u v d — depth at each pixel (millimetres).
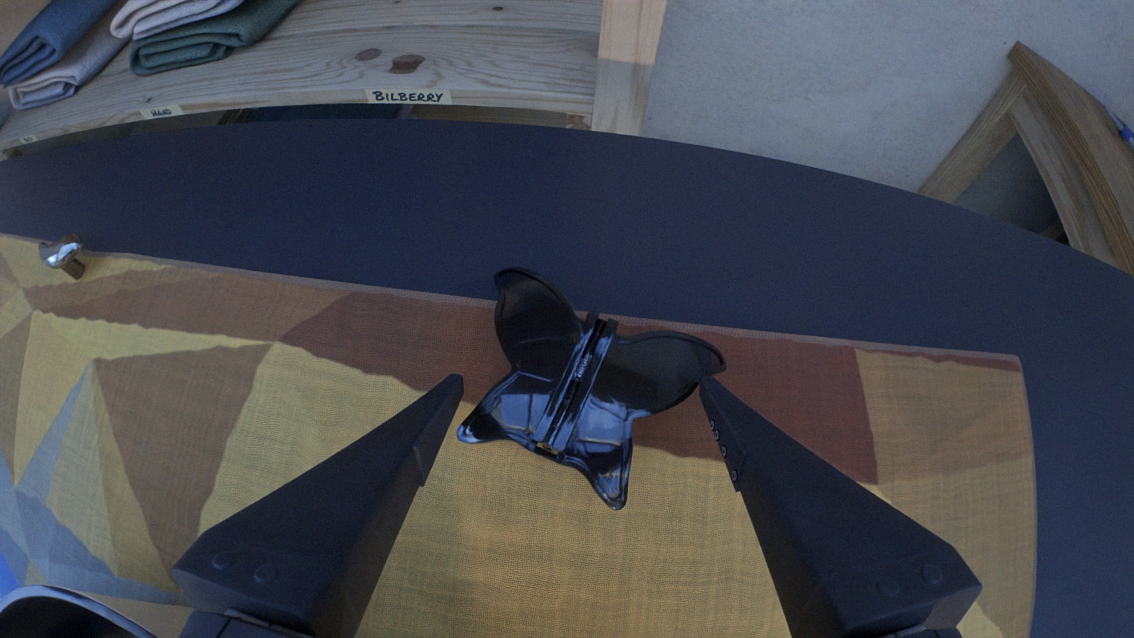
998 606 127
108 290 199
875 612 53
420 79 346
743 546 155
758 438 114
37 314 192
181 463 162
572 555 155
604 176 232
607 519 161
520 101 346
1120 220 282
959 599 51
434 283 205
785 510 84
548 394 147
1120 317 199
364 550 82
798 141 800
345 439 172
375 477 98
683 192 229
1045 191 679
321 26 396
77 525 140
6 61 303
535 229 218
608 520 161
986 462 162
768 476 97
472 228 218
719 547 156
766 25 601
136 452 162
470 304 199
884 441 171
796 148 817
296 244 214
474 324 195
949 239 222
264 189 231
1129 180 316
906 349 190
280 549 70
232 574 62
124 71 405
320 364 186
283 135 250
